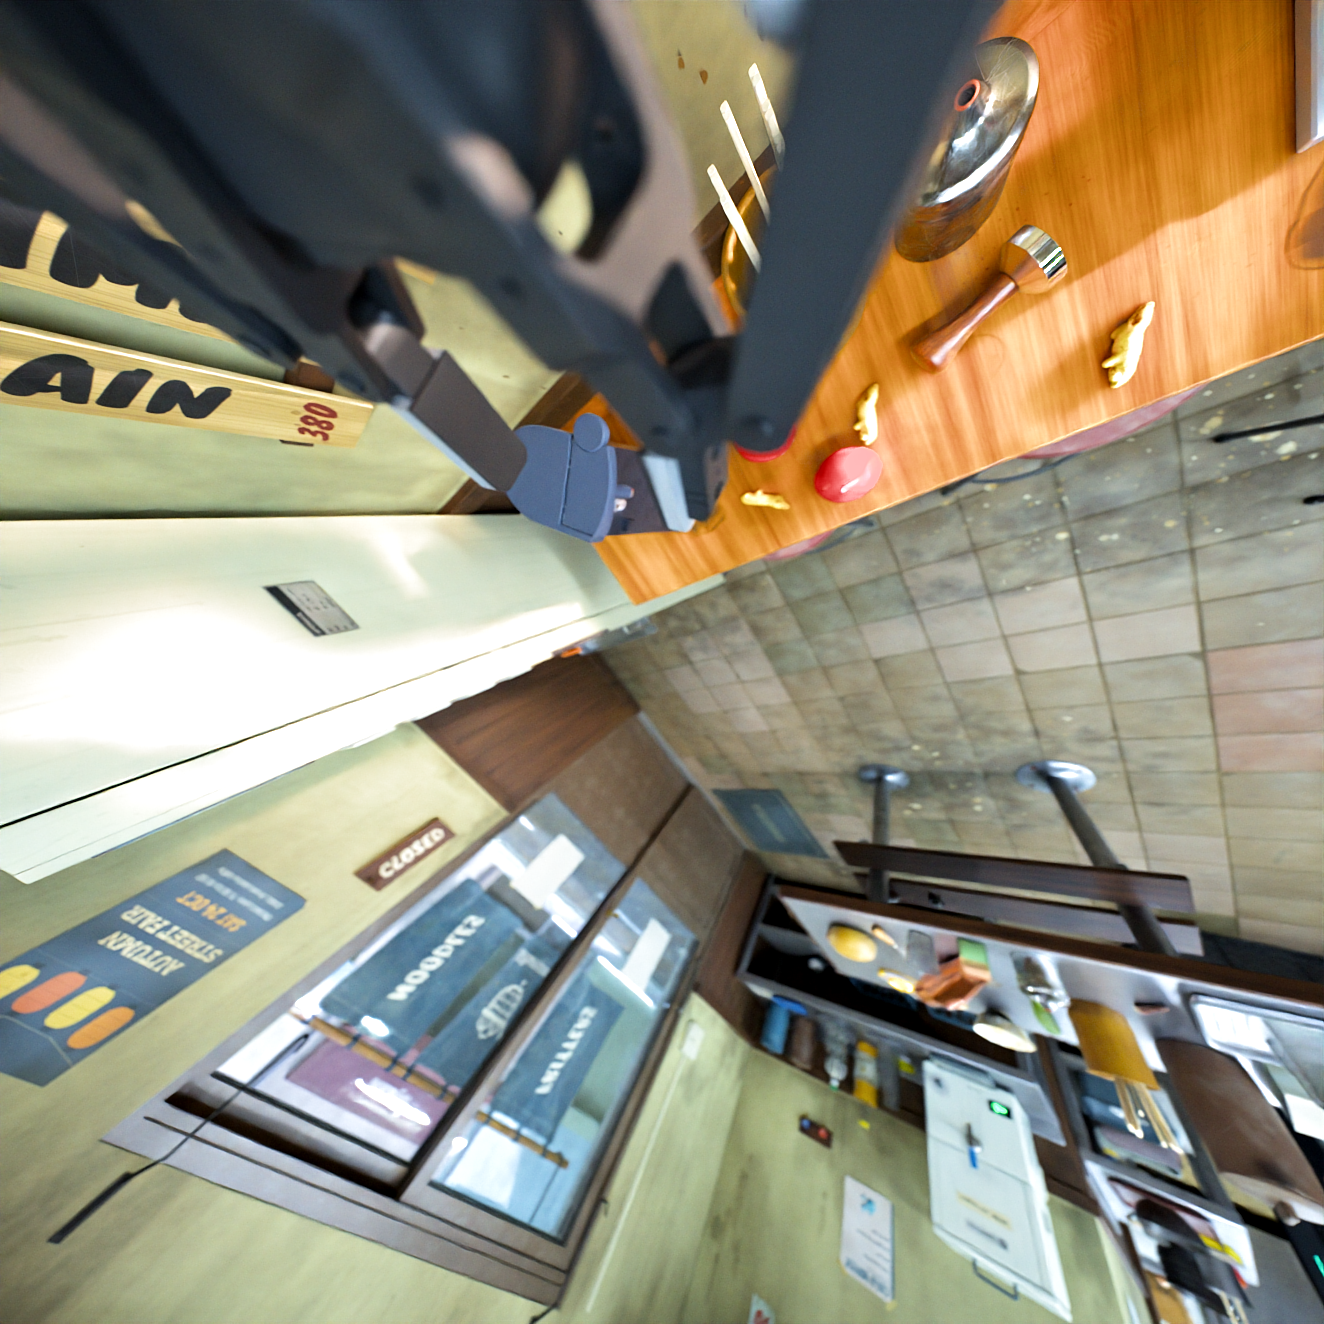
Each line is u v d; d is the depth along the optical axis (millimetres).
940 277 324
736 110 238
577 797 1814
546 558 755
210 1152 800
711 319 60
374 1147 1015
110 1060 747
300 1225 854
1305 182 241
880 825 1470
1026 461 960
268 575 424
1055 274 276
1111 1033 742
